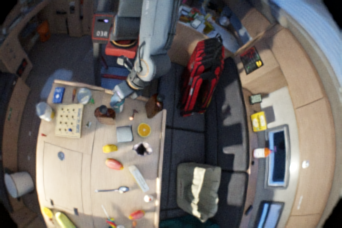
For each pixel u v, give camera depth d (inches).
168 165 35.28
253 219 26.50
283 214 16.02
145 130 24.06
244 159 28.29
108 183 18.78
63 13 29.15
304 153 13.00
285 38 18.10
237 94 35.48
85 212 14.07
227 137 35.83
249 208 23.66
